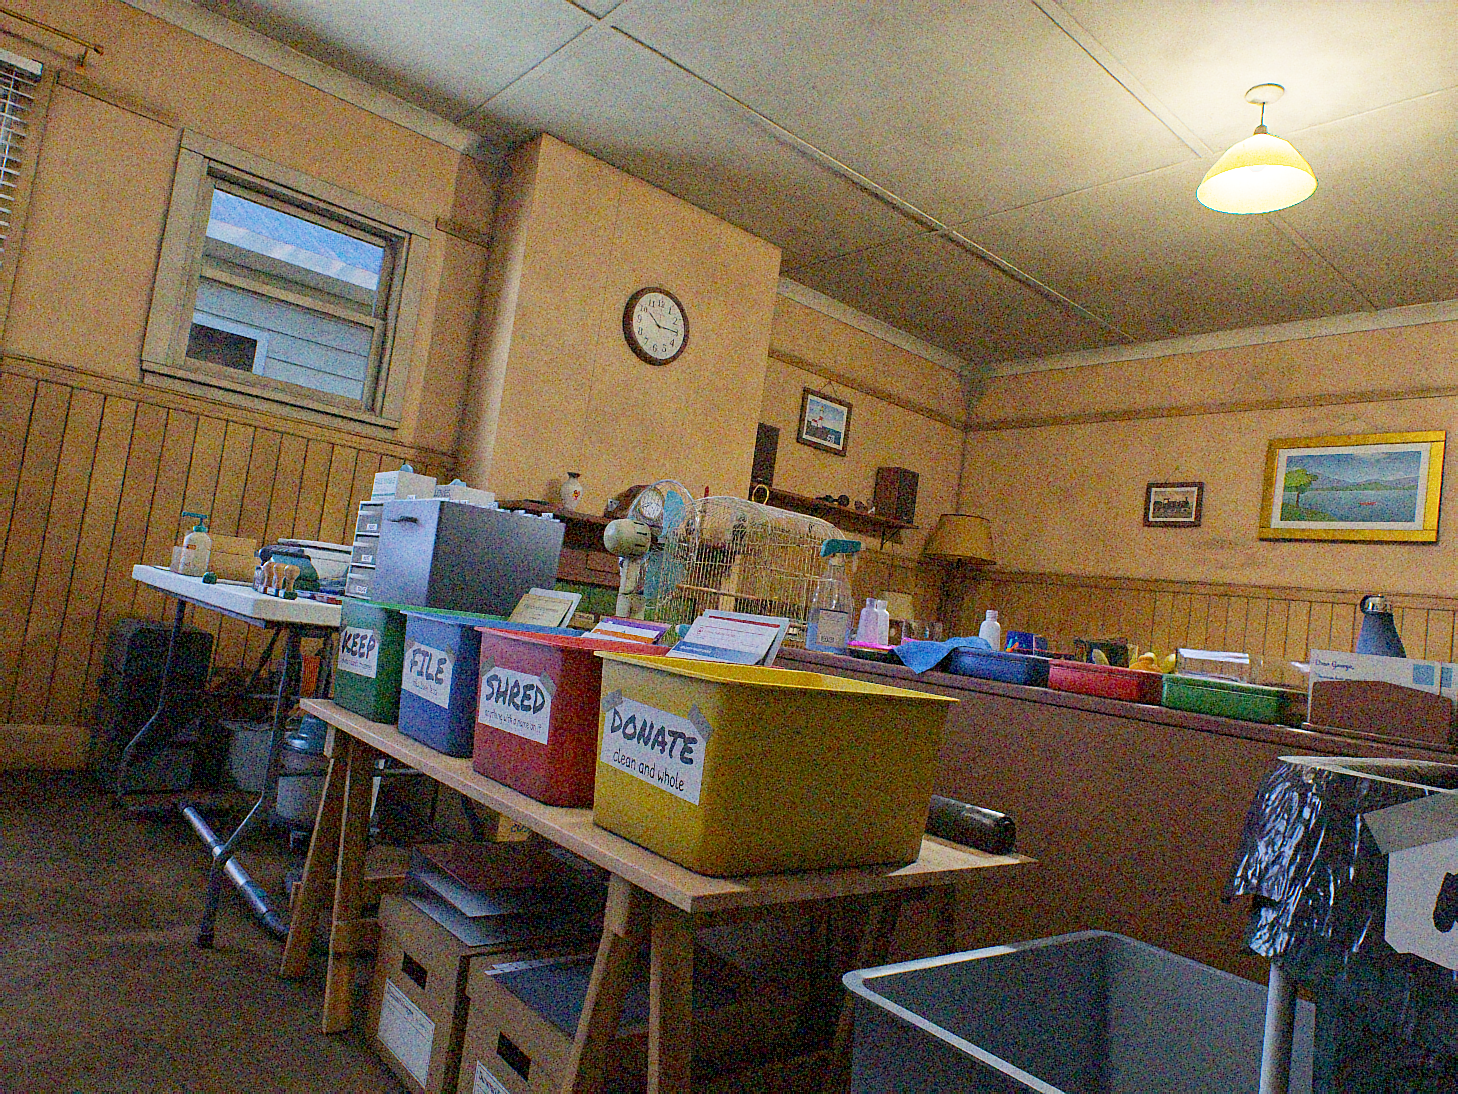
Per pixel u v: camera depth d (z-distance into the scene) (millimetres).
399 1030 1611
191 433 3549
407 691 1658
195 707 3232
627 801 1131
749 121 3744
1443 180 3490
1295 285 4550
